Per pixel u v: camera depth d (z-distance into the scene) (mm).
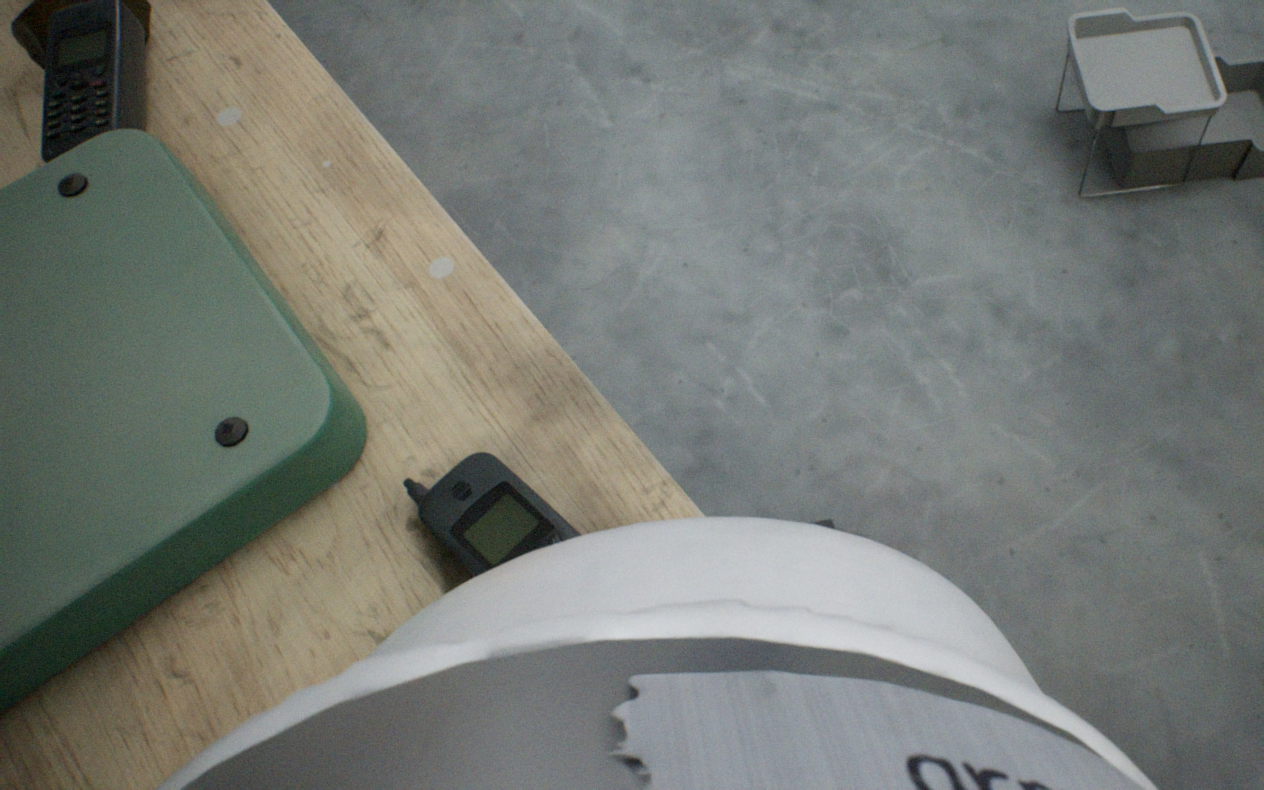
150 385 483
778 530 96
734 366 1533
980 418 1475
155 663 467
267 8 646
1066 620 1344
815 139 1711
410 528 489
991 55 1770
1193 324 1523
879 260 1601
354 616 471
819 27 1819
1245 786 1246
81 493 461
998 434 1463
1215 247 1579
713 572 84
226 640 470
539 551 97
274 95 613
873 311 1562
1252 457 1428
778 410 1498
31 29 648
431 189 1707
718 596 80
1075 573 1370
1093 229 1605
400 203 573
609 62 1809
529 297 1605
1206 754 1264
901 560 98
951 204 1640
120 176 540
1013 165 1667
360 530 490
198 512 455
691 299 1588
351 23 1884
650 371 1537
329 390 479
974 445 1458
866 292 1577
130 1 655
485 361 526
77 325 500
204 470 463
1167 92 1504
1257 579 1354
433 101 1791
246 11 645
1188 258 1573
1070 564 1376
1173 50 1538
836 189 1664
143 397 481
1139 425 1458
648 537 93
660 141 1726
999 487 1428
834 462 1458
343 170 586
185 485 460
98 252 519
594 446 502
